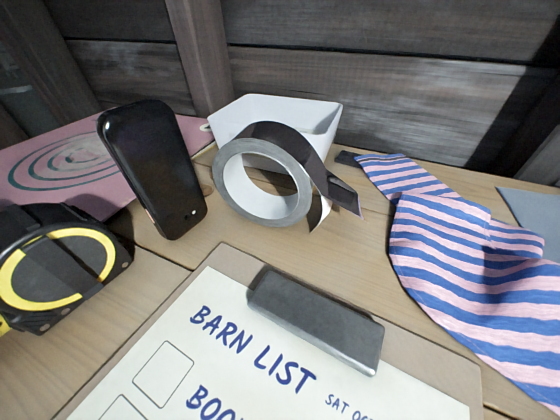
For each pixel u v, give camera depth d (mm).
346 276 198
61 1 567
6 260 130
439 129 402
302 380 139
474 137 388
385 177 308
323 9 362
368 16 345
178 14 370
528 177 313
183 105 626
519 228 229
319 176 198
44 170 303
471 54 325
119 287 191
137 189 172
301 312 159
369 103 424
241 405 130
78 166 309
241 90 519
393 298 183
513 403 133
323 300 166
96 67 673
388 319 170
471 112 367
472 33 311
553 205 265
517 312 153
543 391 134
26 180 285
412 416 126
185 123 422
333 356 143
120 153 152
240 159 238
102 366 148
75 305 174
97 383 138
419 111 398
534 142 301
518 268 175
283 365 145
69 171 300
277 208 244
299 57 423
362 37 365
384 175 311
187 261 211
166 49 534
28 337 161
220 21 427
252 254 216
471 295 177
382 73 385
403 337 157
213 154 364
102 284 187
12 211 147
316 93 453
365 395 133
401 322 169
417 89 378
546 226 240
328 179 212
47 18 604
